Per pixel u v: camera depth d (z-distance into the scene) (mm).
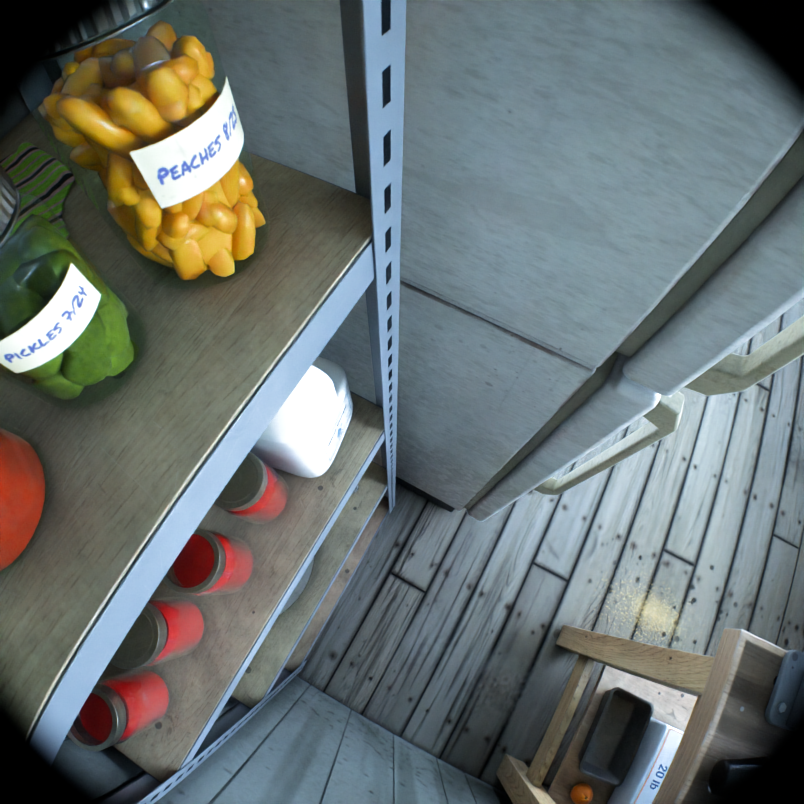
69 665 197
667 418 502
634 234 313
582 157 283
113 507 227
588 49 224
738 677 609
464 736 1300
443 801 968
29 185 312
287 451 516
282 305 277
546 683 1363
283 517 634
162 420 246
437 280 479
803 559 1518
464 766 1265
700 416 1734
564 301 410
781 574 1498
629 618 1442
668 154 251
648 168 266
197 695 541
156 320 271
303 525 631
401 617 1433
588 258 354
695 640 1412
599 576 1495
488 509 1236
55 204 306
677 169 256
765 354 365
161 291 279
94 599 209
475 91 280
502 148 308
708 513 1584
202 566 513
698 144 236
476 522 1556
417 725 1310
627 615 1446
